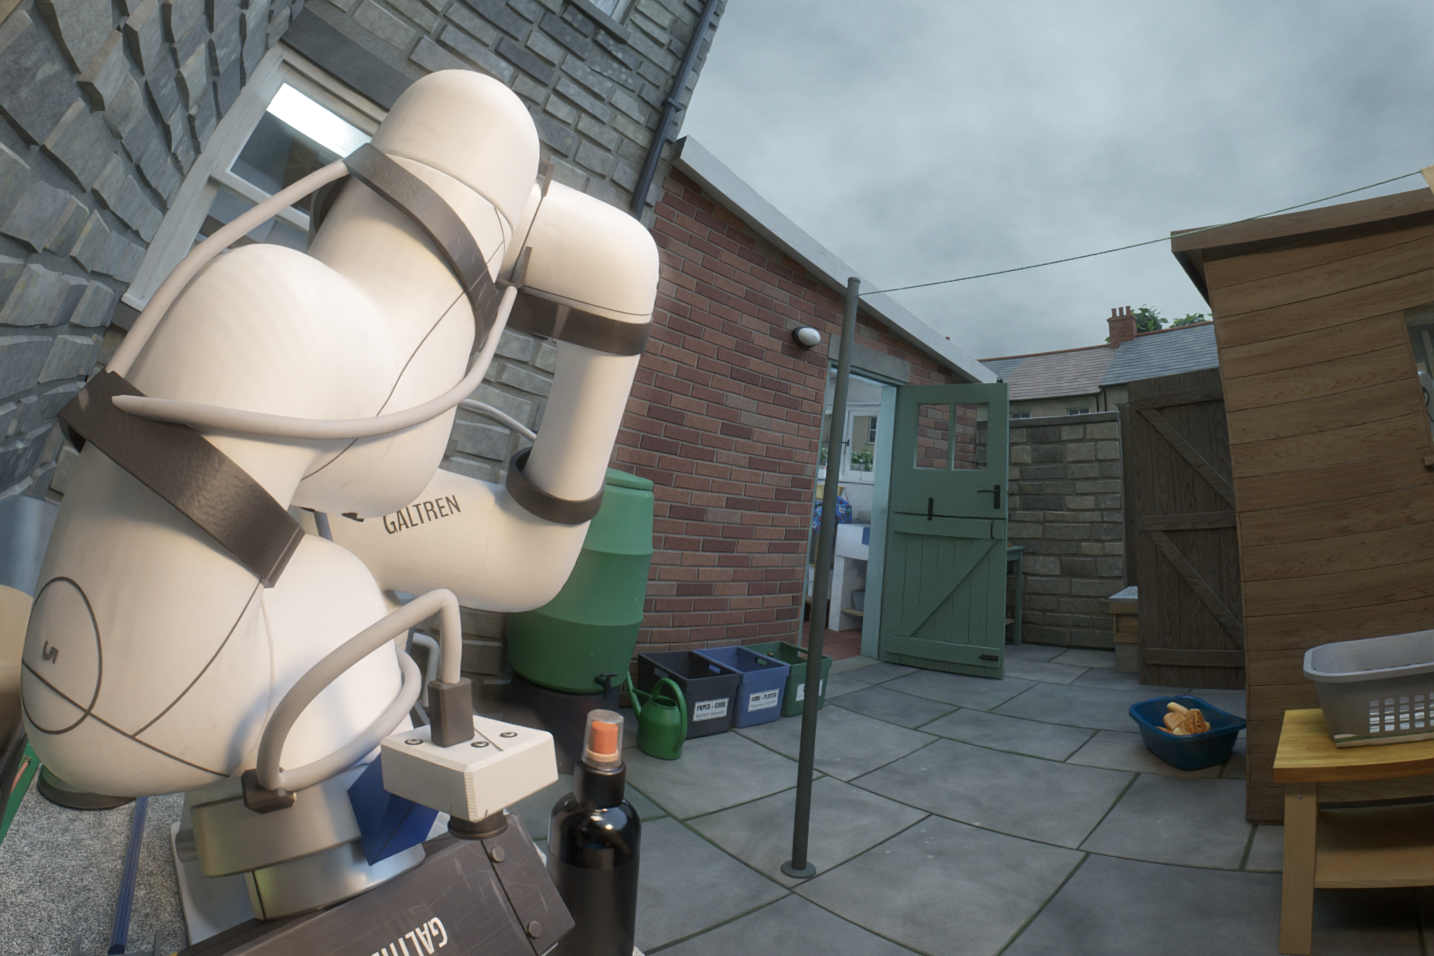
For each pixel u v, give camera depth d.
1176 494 2.890
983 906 0.736
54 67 0.321
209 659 0.051
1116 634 2.778
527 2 2.475
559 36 2.588
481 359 0.199
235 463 0.080
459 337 0.184
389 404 0.139
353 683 0.088
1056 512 3.905
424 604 0.096
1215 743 1.396
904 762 1.565
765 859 0.868
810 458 3.094
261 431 0.088
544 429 0.285
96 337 0.684
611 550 1.538
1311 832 0.603
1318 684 0.854
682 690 1.616
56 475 0.492
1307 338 1.797
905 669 2.756
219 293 0.100
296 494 0.105
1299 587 1.356
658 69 3.094
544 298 0.287
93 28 0.389
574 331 0.287
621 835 0.151
